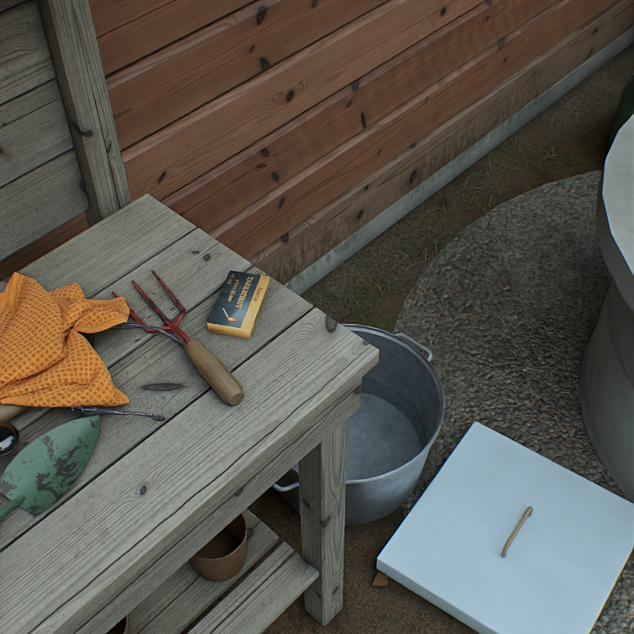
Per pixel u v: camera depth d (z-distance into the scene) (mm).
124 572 1038
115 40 1565
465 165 2862
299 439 1222
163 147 1792
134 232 1430
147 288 1344
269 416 1181
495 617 1806
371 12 2096
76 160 1392
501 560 1891
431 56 2371
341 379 1223
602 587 1849
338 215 2434
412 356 2057
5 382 1149
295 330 1284
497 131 2910
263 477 1199
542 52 2858
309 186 2256
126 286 1347
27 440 1157
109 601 1057
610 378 2032
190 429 1168
